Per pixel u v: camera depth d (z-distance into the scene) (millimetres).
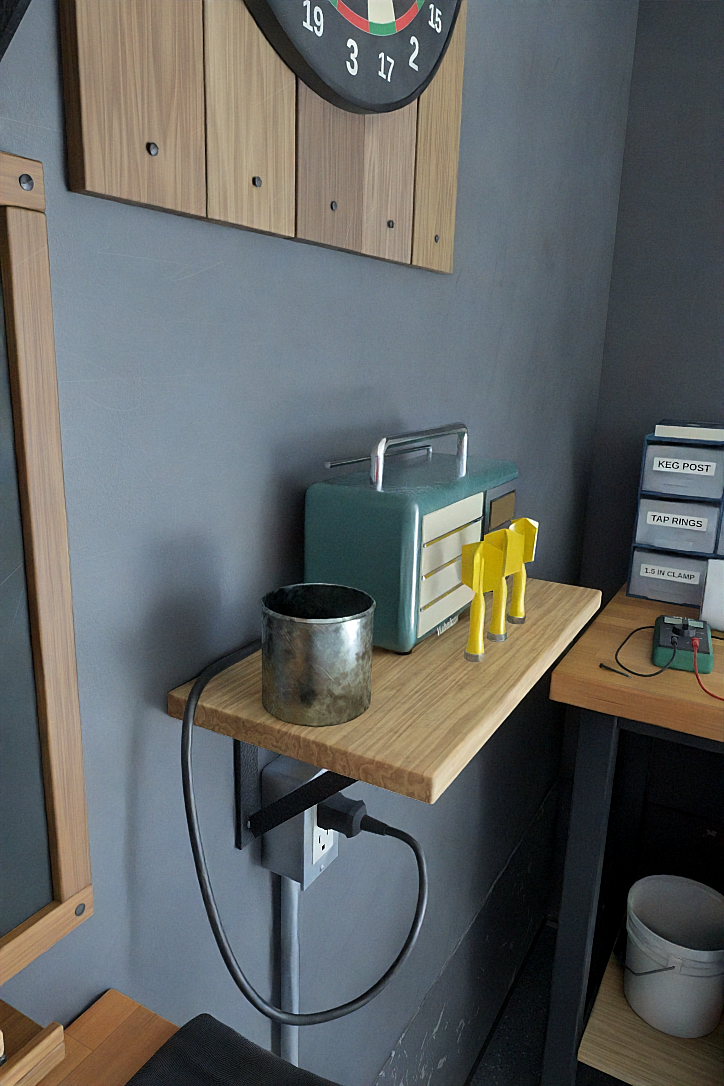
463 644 656
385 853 954
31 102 395
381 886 959
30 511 413
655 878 1425
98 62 409
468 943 1327
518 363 1115
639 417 1548
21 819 448
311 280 634
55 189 415
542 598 782
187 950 623
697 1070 1249
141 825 552
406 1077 1143
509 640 668
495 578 602
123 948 554
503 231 988
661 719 1036
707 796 1637
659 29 1394
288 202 568
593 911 1203
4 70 380
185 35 458
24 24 385
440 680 584
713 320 1448
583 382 1455
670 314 1482
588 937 1205
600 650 1183
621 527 1610
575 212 1249
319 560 627
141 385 489
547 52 1031
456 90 778
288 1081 467
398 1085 1117
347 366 704
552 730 1667
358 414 735
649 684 1068
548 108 1066
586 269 1357
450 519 631
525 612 739
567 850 1190
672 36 1386
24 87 390
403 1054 1116
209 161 491
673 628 1165
